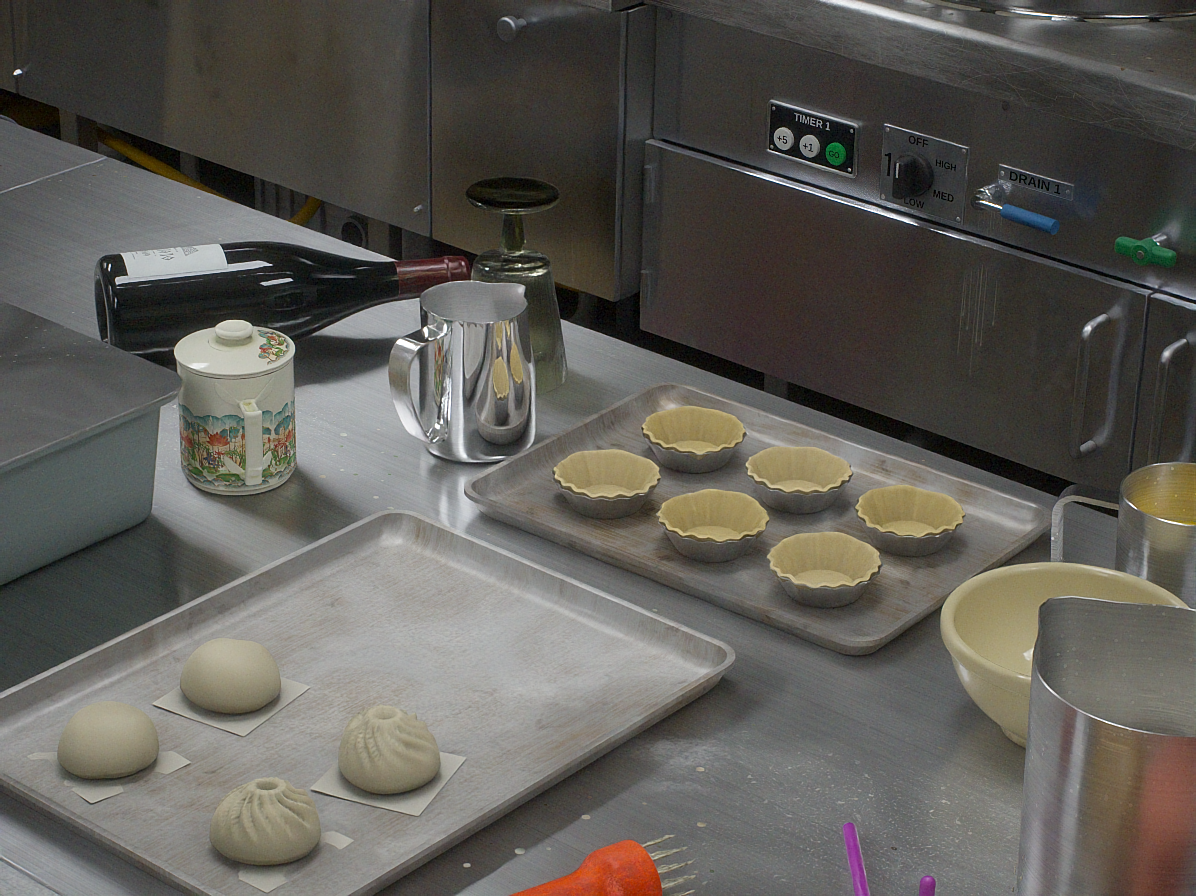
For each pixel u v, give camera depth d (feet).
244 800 5.469
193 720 5.931
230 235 8.316
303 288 7.476
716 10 10.817
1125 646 5.352
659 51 11.162
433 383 6.979
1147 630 5.337
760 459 6.907
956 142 10.398
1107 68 9.829
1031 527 6.752
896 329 10.775
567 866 5.514
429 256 12.451
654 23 11.134
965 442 10.741
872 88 10.562
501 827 5.628
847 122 10.663
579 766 5.783
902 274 10.674
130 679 6.071
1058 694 5.391
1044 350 10.370
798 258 10.969
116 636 6.254
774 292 11.100
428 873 5.483
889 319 10.781
